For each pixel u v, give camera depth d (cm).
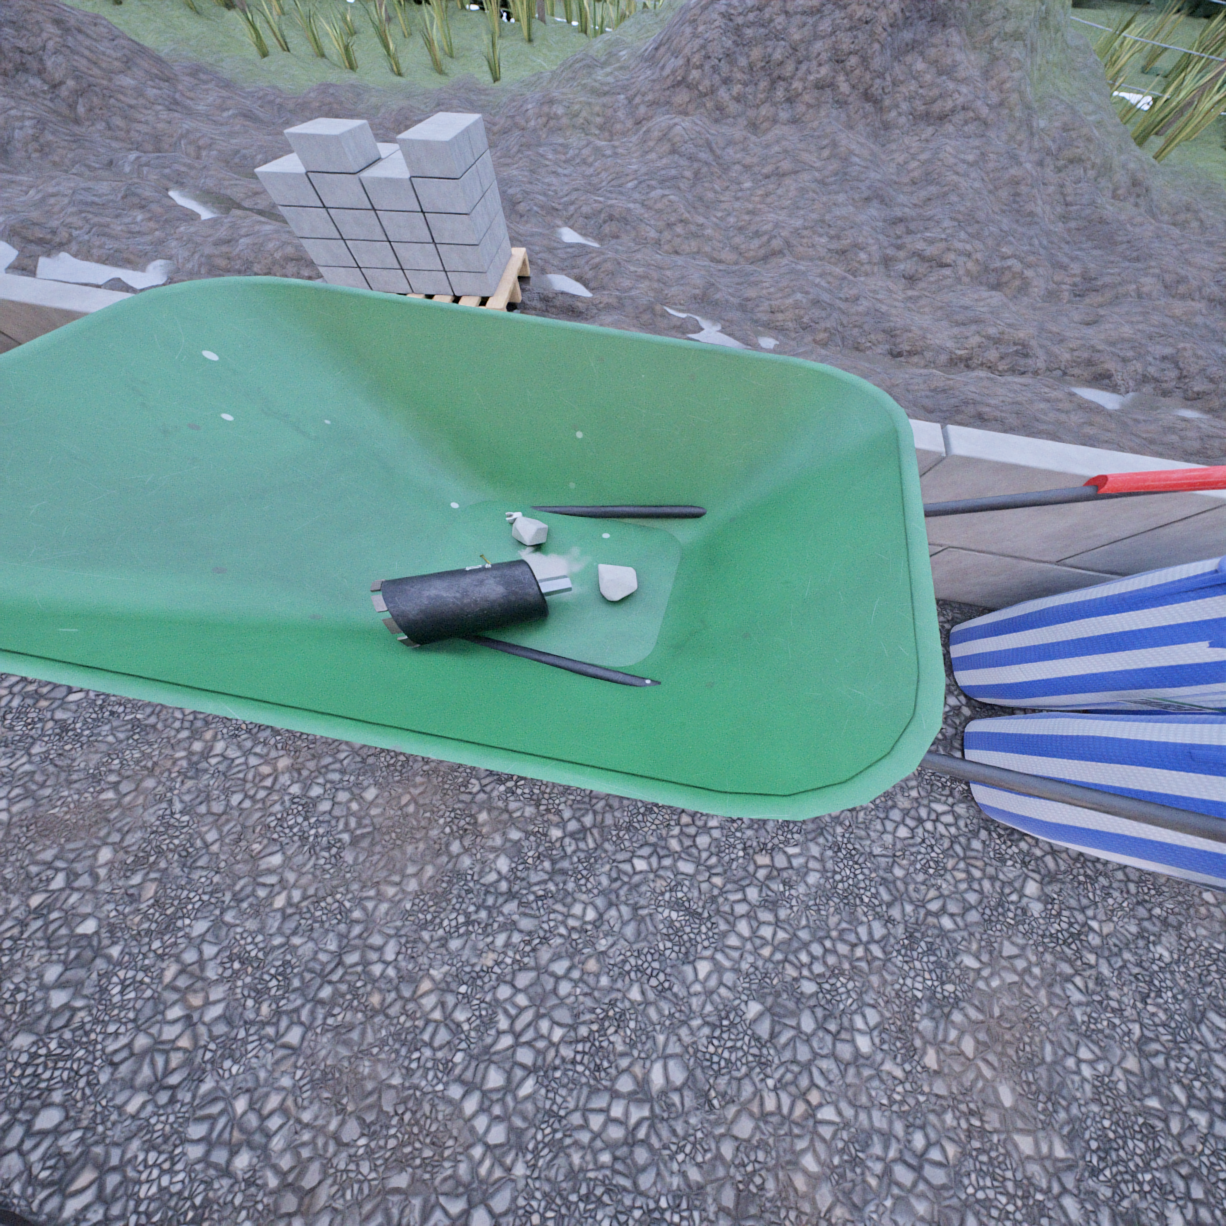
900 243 238.6
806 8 225.7
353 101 314.2
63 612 26.4
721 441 43.0
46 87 244.4
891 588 24.6
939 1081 51.3
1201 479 36.0
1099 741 53.4
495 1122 47.2
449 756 17.0
